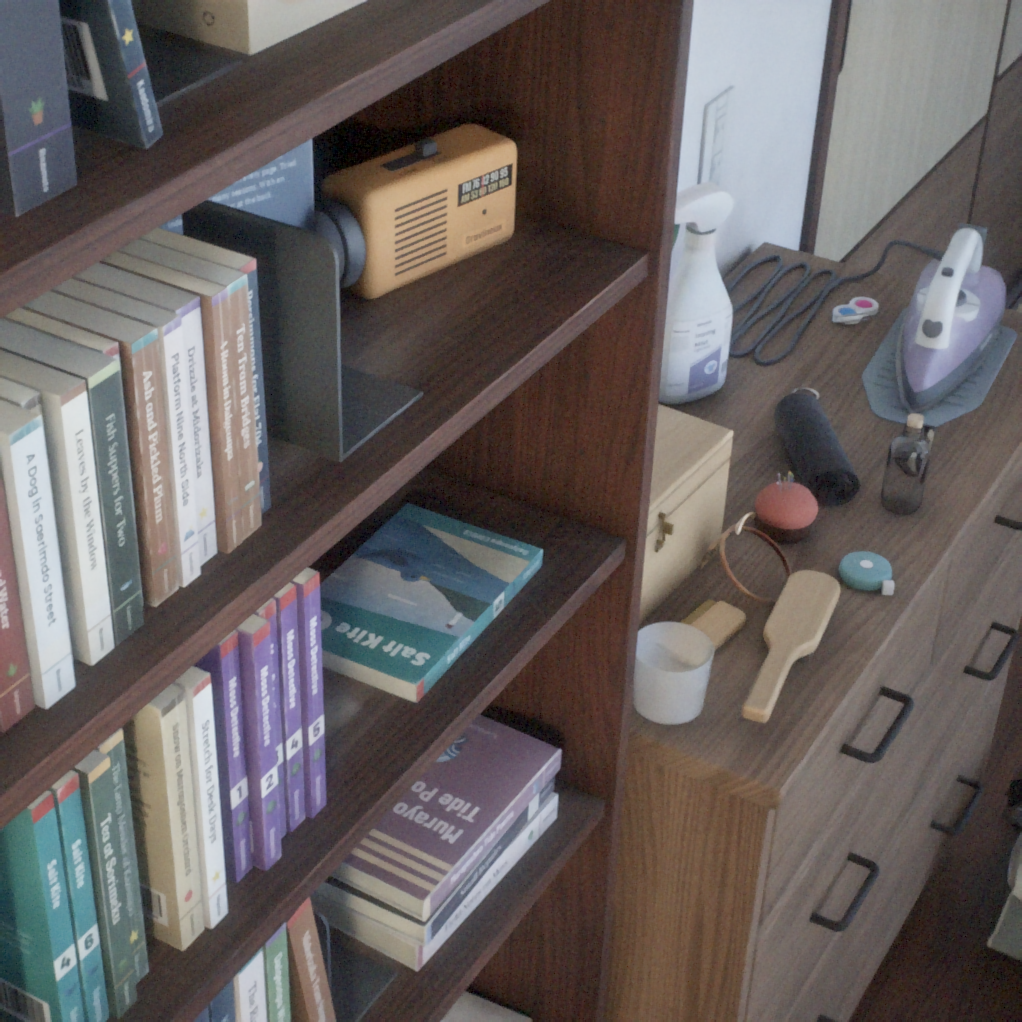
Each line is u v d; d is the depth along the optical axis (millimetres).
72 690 883
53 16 742
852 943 2079
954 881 2564
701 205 1902
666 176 1237
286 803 1130
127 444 884
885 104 2677
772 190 2351
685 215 1895
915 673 1913
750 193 2286
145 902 1058
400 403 1096
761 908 1648
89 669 896
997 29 3078
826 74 2372
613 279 1237
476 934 1426
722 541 1729
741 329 2143
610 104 1232
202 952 1062
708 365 2003
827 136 2433
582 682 1500
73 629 891
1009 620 2328
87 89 811
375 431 1072
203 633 927
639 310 1299
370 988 1376
